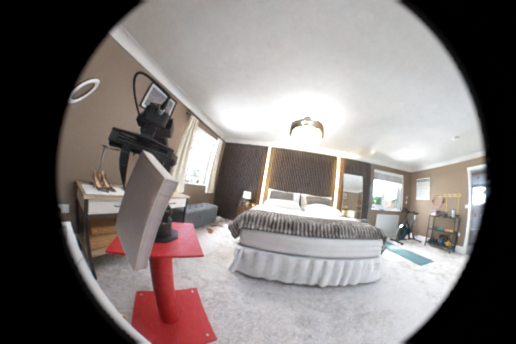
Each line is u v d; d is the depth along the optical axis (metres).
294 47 0.838
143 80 0.911
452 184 1.344
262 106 1.900
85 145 0.462
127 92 0.773
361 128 1.874
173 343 0.226
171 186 0.150
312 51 0.841
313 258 1.131
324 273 1.038
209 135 2.788
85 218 0.314
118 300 0.265
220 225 2.613
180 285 0.728
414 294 0.538
